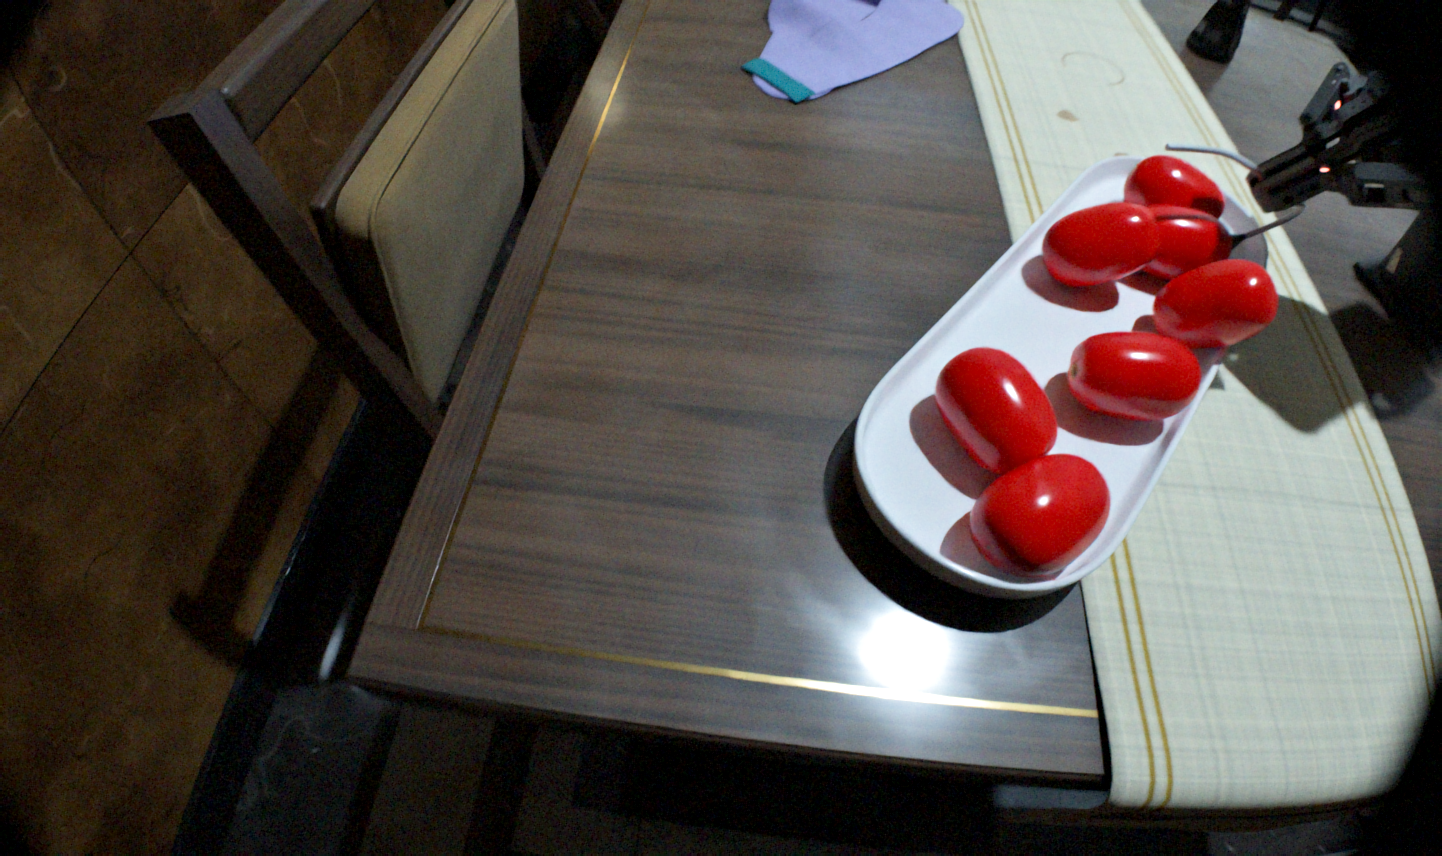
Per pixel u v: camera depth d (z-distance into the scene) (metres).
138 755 0.734
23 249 0.538
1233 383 0.397
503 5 0.590
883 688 0.299
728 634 0.312
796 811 0.926
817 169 0.504
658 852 0.896
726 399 0.386
